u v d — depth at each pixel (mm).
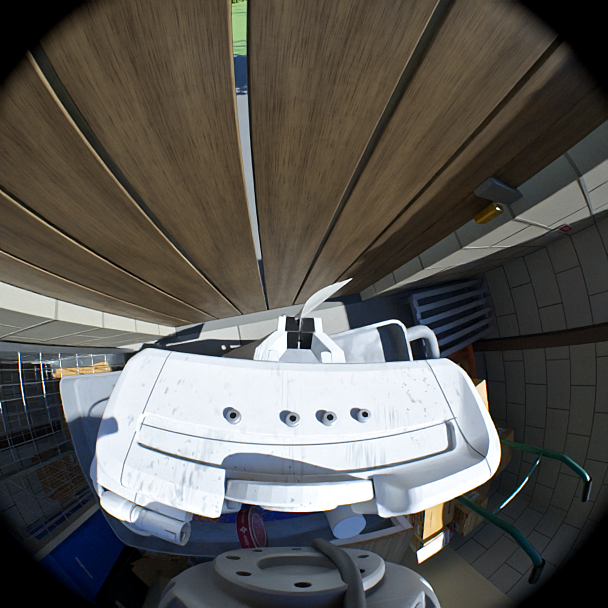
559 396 601
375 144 183
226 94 101
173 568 530
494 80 66
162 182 168
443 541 571
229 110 117
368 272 766
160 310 634
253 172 200
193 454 57
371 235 435
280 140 163
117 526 169
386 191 276
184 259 351
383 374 92
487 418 62
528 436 785
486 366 1325
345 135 167
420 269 701
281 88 107
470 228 441
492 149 164
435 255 609
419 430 69
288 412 75
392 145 183
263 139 158
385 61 82
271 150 174
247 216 281
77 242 183
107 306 444
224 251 368
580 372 470
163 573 448
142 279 383
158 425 63
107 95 56
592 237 354
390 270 805
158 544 185
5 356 270
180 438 61
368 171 228
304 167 208
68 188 104
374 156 201
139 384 74
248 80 94
